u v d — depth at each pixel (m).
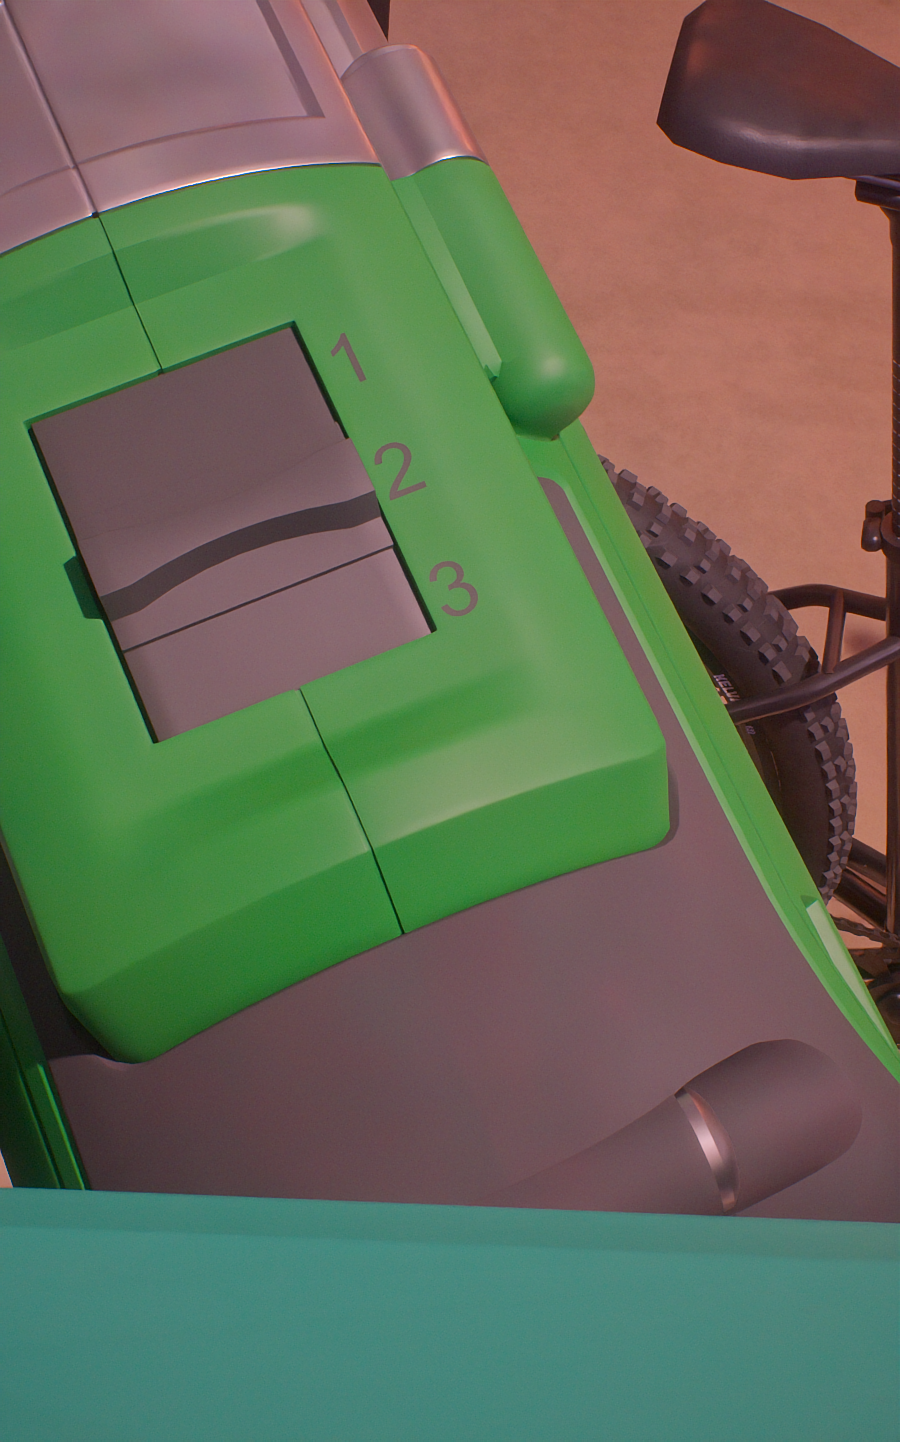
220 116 0.117
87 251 0.111
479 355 0.117
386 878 0.100
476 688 0.105
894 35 2.489
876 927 1.492
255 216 0.114
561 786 0.103
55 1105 0.108
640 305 2.208
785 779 1.330
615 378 2.148
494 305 0.118
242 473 0.110
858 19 2.500
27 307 0.111
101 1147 0.105
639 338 2.182
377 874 0.100
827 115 0.930
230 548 0.107
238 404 0.111
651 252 2.253
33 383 0.111
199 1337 0.063
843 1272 0.070
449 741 0.102
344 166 0.118
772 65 0.947
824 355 2.193
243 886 0.100
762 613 1.231
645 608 0.121
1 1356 0.062
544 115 2.356
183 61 0.118
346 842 0.100
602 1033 0.101
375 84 0.124
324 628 0.107
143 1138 0.103
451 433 0.111
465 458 0.110
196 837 0.101
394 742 0.103
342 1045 0.100
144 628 0.106
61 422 0.111
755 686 1.259
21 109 0.115
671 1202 0.098
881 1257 0.071
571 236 2.255
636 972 0.103
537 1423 0.060
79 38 0.117
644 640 0.118
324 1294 0.067
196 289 0.113
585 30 2.443
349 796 0.101
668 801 0.111
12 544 0.108
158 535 0.106
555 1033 0.100
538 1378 0.062
